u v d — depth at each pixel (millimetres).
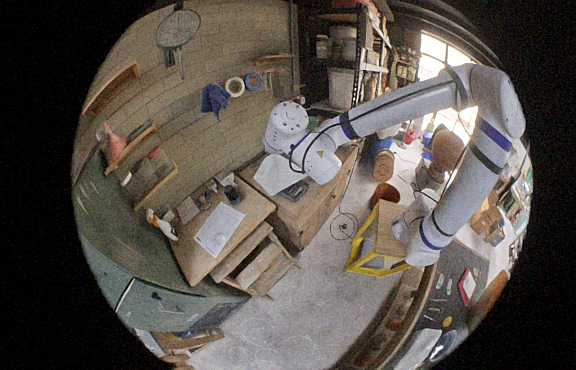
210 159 766
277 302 968
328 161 394
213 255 487
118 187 254
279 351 578
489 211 743
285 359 505
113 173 233
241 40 506
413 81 1905
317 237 1436
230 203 681
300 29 719
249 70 675
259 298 985
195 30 178
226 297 606
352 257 1129
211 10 237
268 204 678
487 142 101
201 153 697
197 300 373
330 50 867
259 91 820
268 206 670
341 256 1275
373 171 2095
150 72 240
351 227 1493
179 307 275
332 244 1373
